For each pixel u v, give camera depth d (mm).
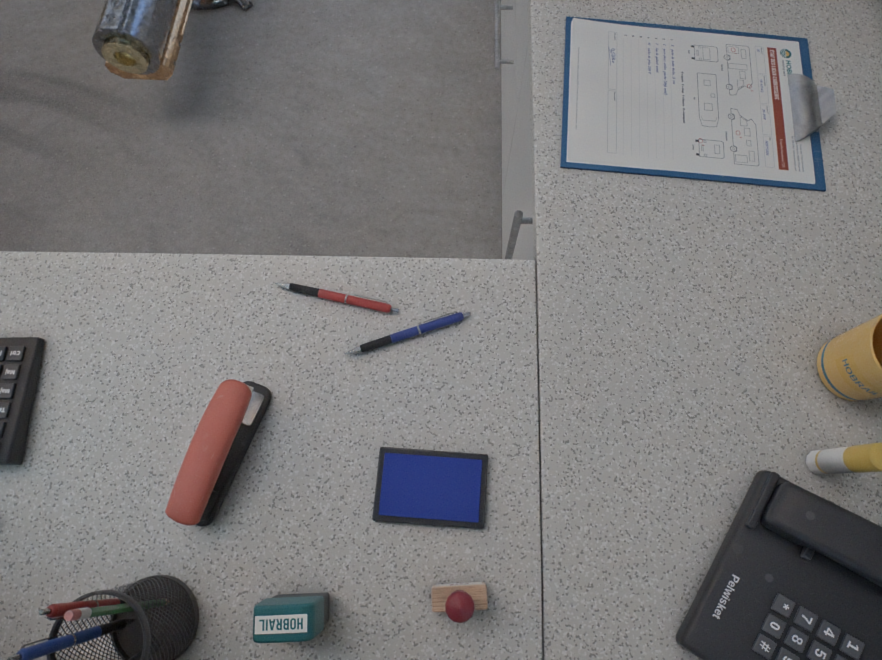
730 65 704
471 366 599
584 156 666
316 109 1767
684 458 573
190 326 611
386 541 550
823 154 674
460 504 550
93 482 564
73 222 1657
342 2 1887
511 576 542
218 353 602
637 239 641
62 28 1859
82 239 1641
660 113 683
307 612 470
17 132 1745
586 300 620
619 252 636
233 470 561
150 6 1484
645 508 559
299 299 619
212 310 616
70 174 1702
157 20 1510
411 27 1858
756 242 640
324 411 585
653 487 565
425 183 1695
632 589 538
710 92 693
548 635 527
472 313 616
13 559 543
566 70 702
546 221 647
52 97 1781
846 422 583
